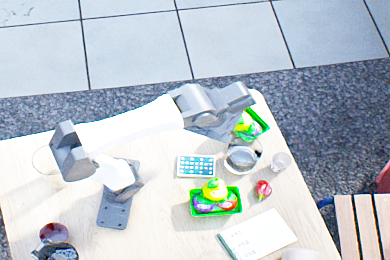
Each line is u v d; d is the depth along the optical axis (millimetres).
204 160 1526
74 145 1180
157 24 2710
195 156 1535
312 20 2669
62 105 2482
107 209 1461
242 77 2511
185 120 1132
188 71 2546
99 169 1215
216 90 1191
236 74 2523
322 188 2183
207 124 1194
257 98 1641
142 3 2790
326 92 2438
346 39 2593
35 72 2592
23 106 2490
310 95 2434
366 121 2341
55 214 1472
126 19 2738
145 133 1147
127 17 2744
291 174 1496
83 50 2648
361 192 2159
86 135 1125
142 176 1522
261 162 1523
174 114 1126
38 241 1430
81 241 1425
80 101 2489
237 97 1168
